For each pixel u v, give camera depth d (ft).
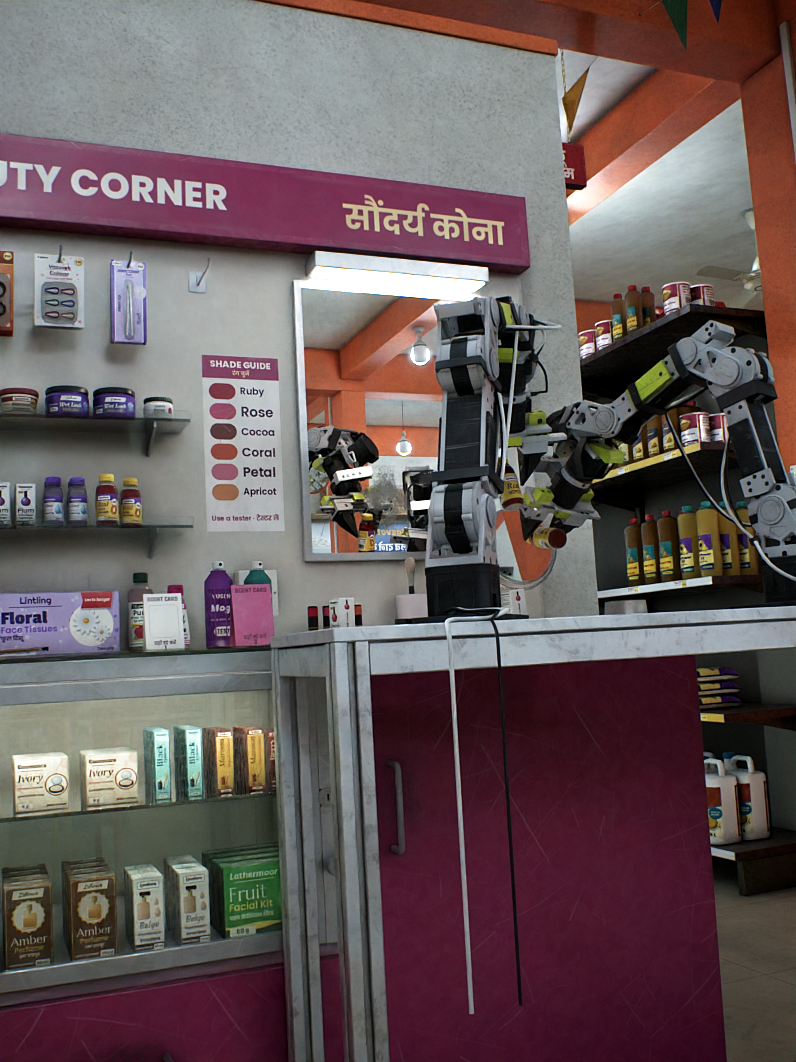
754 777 12.397
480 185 7.588
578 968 5.183
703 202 19.369
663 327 13.017
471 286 7.225
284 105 7.084
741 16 12.263
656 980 5.339
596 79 14.886
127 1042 4.356
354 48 7.347
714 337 5.427
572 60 14.360
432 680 5.093
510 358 5.434
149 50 6.773
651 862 5.419
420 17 7.557
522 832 5.166
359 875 3.674
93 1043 4.306
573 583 7.439
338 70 7.276
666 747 5.544
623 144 15.478
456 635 3.892
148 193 6.396
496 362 4.846
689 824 5.536
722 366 5.294
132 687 4.560
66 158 6.233
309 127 7.133
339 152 7.194
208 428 6.507
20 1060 4.194
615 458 5.879
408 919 4.888
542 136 7.853
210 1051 4.476
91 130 6.558
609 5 11.523
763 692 13.226
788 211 12.328
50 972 4.282
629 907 5.336
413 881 4.922
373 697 4.969
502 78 7.787
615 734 5.437
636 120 15.164
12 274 5.931
